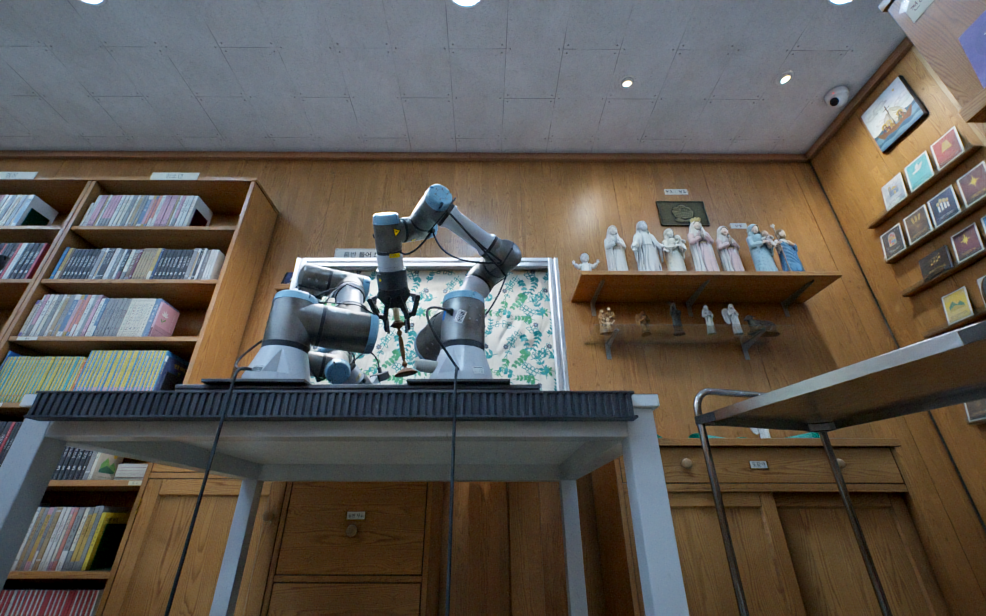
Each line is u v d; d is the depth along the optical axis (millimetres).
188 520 1507
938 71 893
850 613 1449
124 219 2318
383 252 1055
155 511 1518
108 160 2908
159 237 2323
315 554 1453
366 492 1543
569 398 715
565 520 1343
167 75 2423
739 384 2200
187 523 1502
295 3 2089
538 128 2743
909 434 2087
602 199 2769
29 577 1538
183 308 2353
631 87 2487
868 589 1480
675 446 1665
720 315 2384
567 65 2368
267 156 2891
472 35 2225
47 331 2009
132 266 2181
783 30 2201
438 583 1756
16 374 1911
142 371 1921
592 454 975
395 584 1414
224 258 2275
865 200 2495
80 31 2209
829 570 1506
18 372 1914
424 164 2905
